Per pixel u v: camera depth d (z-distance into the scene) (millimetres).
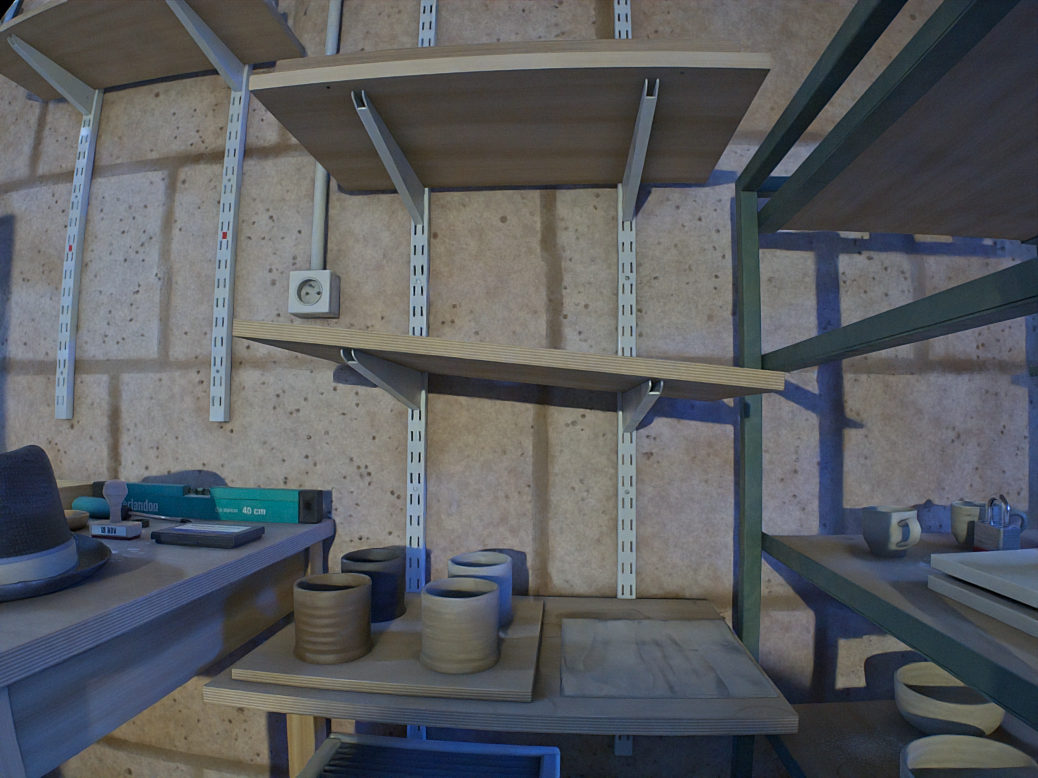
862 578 527
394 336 554
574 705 497
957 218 678
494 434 855
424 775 660
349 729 854
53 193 931
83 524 692
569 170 794
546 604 783
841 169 560
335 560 864
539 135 694
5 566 402
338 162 765
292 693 503
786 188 651
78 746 376
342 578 625
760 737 809
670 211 849
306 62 574
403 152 739
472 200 872
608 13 873
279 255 890
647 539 833
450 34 886
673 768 815
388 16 895
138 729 881
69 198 927
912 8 835
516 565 846
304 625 551
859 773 564
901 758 479
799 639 813
